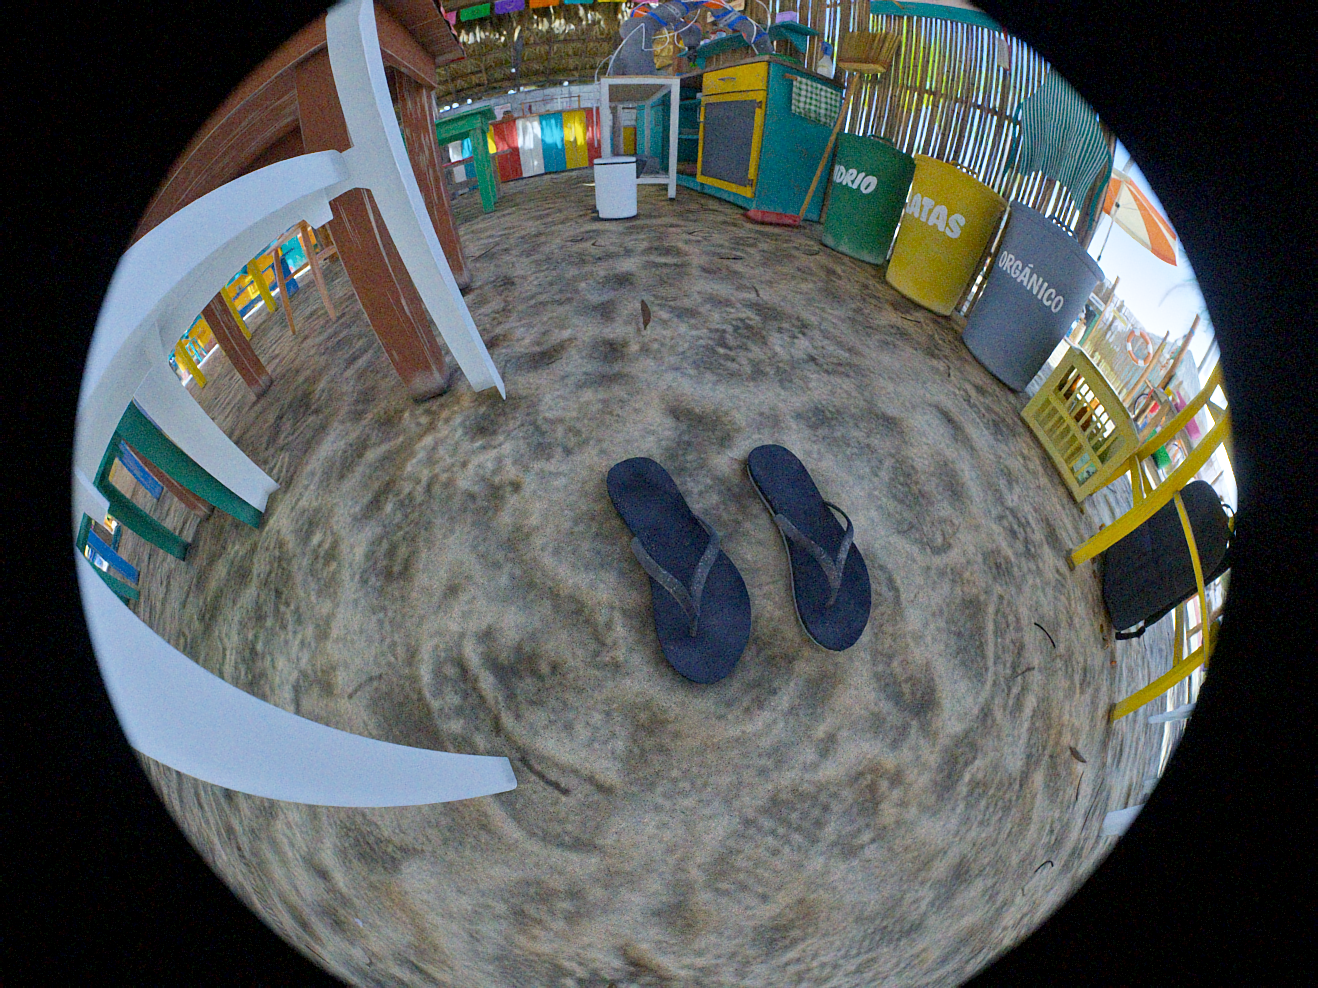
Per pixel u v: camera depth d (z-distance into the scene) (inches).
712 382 19.93
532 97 136.24
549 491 15.56
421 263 10.96
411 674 10.54
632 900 5.97
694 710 10.55
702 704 10.66
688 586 12.56
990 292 20.39
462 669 10.98
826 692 10.70
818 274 32.41
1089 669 7.28
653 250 33.41
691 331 22.94
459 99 113.25
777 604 12.85
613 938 4.60
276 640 9.84
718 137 44.55
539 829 7.64
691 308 24.84
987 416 20.19
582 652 11.78
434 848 6.24
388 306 13.03
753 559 13.96
